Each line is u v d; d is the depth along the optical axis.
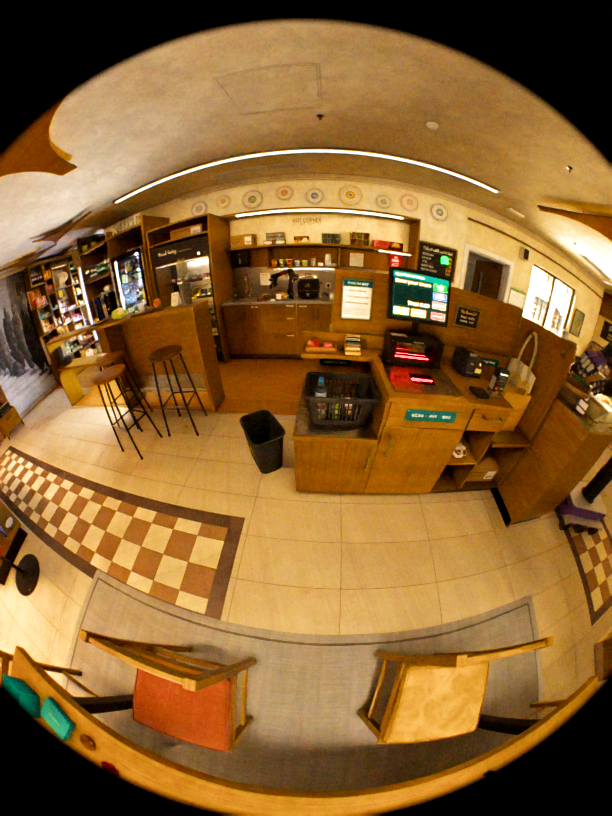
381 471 1.379
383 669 0.611
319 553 1.307
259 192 2.351
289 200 2.450
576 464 0.784
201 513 1.511
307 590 1.119
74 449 1.935
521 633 0.599
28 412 2.593
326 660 0.779
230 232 2.782
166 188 1.859
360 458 1.320
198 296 3.066
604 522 0.877
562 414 0.854
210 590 1.084
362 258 2.925
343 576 1.180
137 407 2.588
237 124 0.827
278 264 3.105
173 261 2.499
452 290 1.186
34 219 0.743
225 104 0.525
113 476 1.704
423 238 2.567
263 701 0.576
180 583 1.090
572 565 0.779
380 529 1.418
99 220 1.951
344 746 0.329
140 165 1.031
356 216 2.520
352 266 3.028
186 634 0.838
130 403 2.433
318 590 1.117
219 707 0.342
